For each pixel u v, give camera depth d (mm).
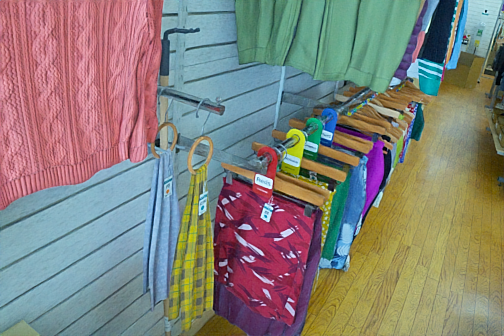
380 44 1021
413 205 3111
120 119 680
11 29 451
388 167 1805
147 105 744
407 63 1158
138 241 1206
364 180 1566
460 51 8886
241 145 1608
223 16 1226
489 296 2198
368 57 1040
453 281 2301
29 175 535
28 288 878
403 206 3080
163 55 1001
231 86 1400
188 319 1035
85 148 623
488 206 3229
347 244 1698
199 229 955
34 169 538
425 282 2273
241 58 1217
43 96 526
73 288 1013
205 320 1831
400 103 2062
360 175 1525
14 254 819
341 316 1976
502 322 2012
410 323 1966
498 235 2823
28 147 519
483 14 9439
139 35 641
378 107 1968
